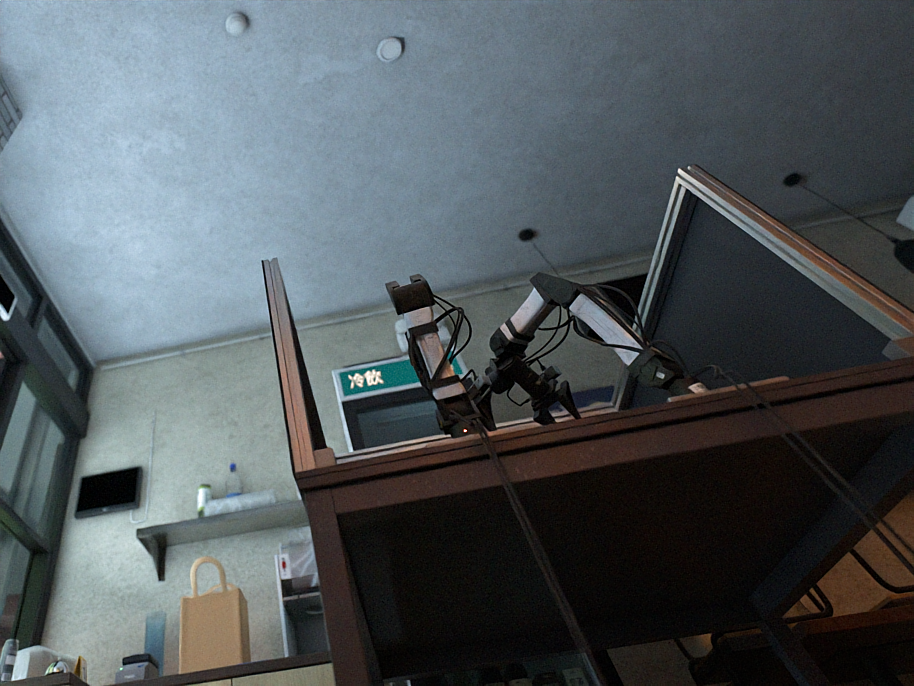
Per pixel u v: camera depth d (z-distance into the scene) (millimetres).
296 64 2594
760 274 1265
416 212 3170
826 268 1071
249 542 2602
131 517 2826
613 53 2668
